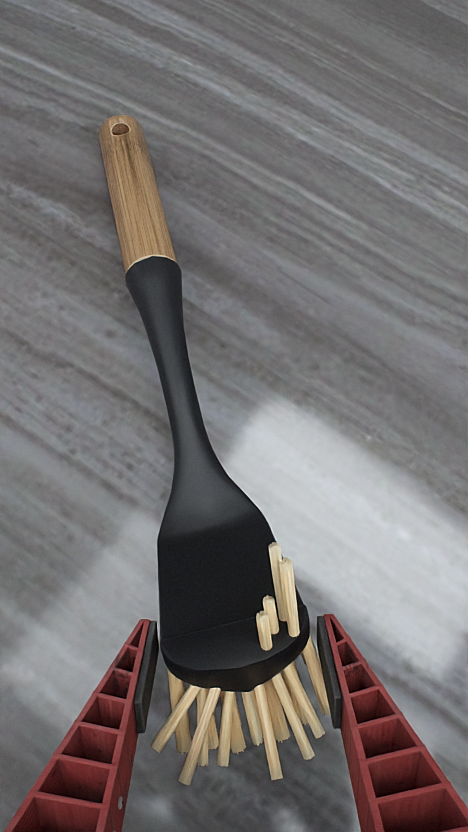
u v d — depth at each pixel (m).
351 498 0.231
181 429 0.203
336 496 0.231
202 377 0.246
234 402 0.243
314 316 0.255
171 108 0.290
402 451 0.237
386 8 0.313
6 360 0.249
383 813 0.113
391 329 0.253
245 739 0.205
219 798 0.199
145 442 0.238
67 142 0.284
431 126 0.287
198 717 0.156
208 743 0.166
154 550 0.225
